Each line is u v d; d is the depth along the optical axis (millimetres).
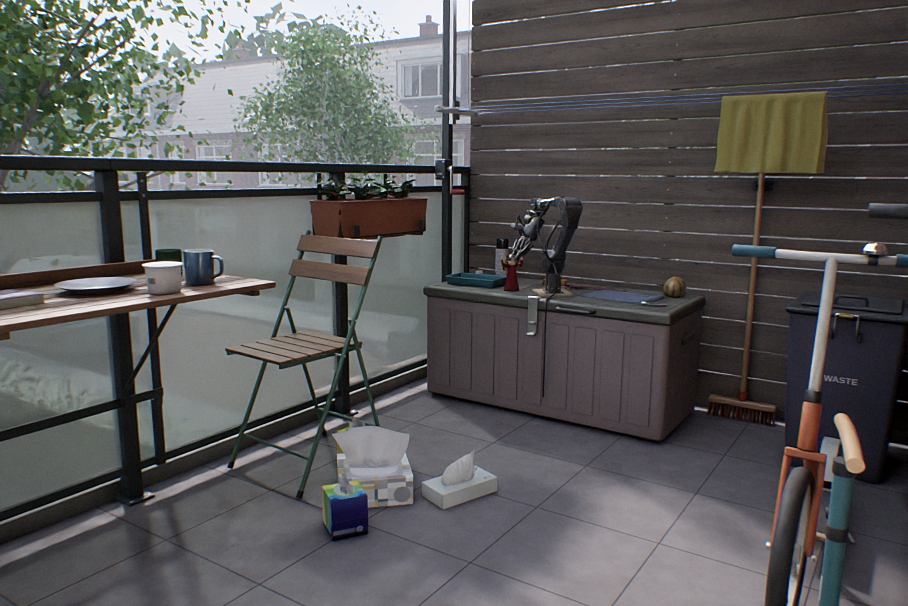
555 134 3443
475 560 1961
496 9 3517
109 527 2126
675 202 3171
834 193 2817
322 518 2192
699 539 2083
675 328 2780
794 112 2628
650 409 2793
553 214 3513
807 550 1621
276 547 2020
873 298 2616
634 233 3298
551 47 3386
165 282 1824
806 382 2527
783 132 2641
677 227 3183
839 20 2719
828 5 2732
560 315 2951
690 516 2224
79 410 2094
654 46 3119
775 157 2668
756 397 3104
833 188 2817
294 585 1835
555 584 1849
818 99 2570
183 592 1801
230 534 2091
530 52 3450
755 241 2959
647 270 3290
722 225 3074
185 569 1905
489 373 3190
